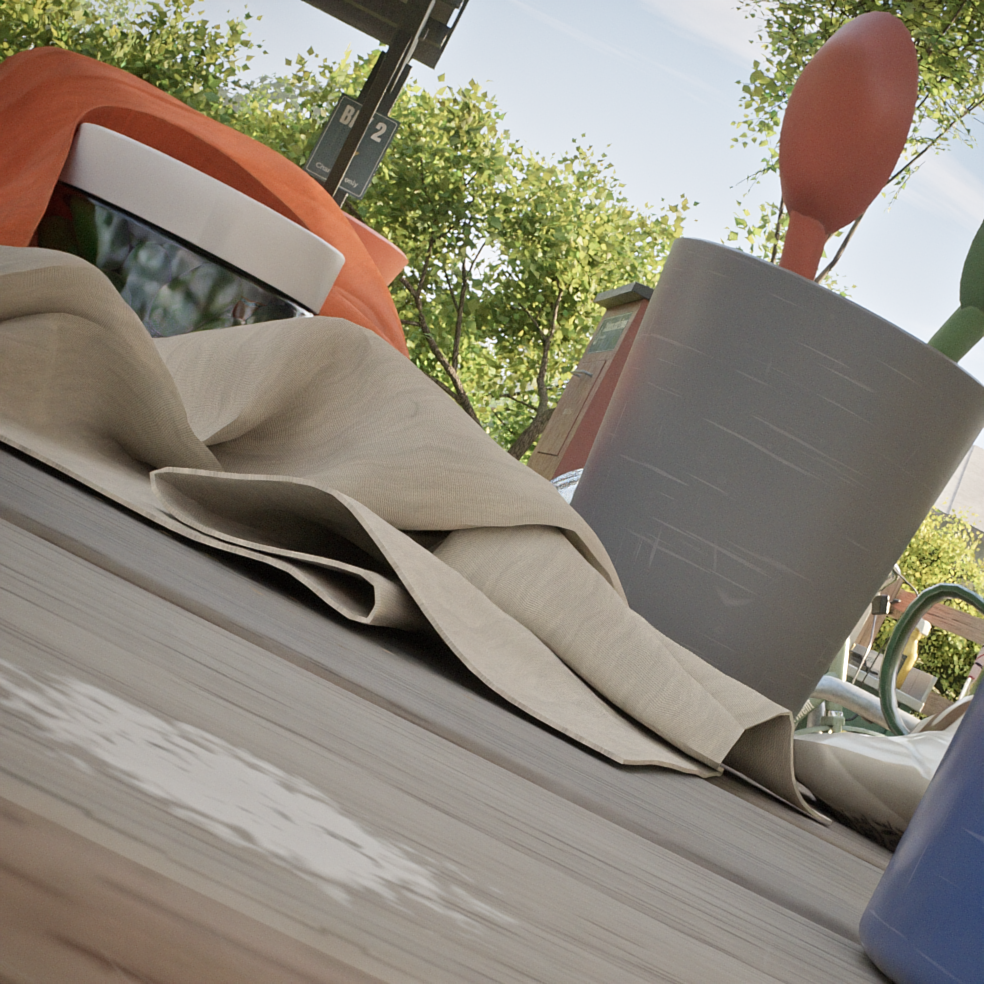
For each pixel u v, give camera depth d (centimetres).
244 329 41.4
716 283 55.9
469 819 19.1
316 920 12.3
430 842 16.8
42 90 67.2
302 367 40.7
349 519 35.1
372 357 41.2
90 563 23.4
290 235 53.1
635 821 26.2
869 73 53.1
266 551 32.1
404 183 2232.8
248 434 41.0
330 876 13.6
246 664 21.8
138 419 38.2
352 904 13.1
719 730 39.2
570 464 892.7
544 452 950.8
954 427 56.6
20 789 11.9
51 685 15.1
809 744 46.2
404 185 2233.8
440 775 21.0
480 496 39.7
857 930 26.8
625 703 39.4
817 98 53.9
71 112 66.0
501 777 23.4
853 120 53.3
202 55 2211.5
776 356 55.0
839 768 45.6
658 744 39.6
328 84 2234.5
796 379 54.9
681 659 40.9
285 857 13.4
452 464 39.7
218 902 12.0
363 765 19.0
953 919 21.6
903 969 22.0
